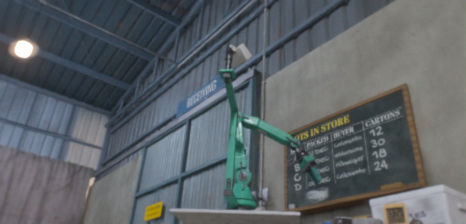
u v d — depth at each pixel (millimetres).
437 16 2320
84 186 7094
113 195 6099
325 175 2585
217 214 1516
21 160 6678
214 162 3696
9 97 7018
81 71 6997
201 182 3857
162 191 4543
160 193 4575
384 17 2671
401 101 2299
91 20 6228
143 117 6679
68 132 7504
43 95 7429
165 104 5981
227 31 5017
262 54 3960
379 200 1728
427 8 2400
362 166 2366
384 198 1710
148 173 5122
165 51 6851
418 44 2365
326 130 2719
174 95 5801
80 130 7662
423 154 2094
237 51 1560
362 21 2835
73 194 6922
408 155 2141
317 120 2818
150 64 6847
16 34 6382
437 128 2079
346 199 2282
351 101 2651
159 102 6284
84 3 5954
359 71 2687
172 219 4129
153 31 6494
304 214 2649
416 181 2051
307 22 3497
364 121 2473
